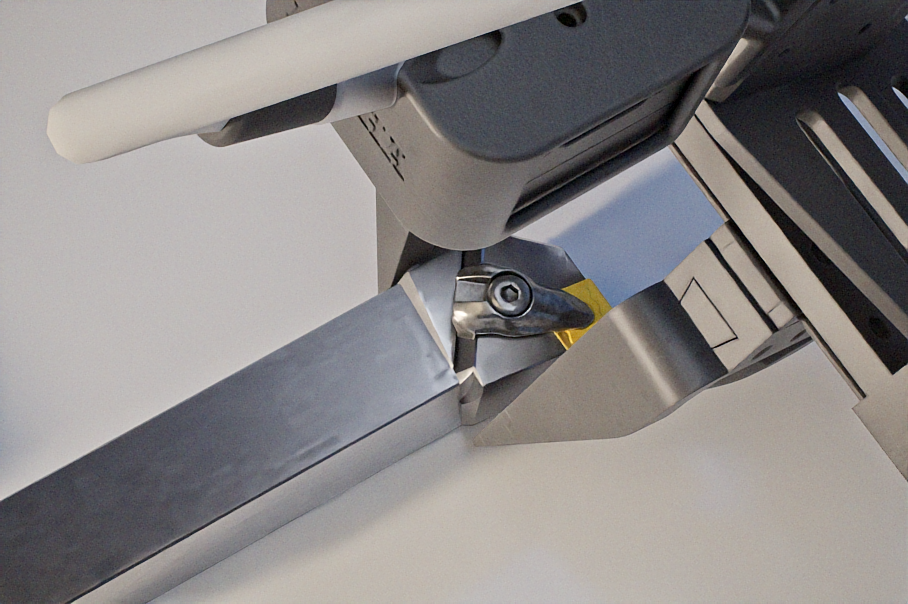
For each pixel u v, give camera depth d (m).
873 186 0.303
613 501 0.394
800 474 0.395
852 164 0.304
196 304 0.414
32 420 0.406
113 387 0.408
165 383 0.408
